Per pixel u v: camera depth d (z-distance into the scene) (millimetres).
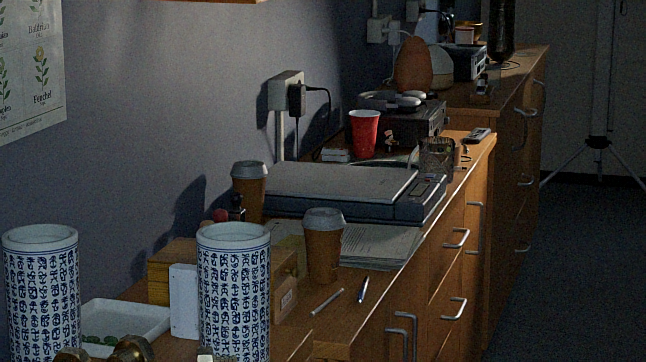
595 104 5235
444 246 2735
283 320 1956
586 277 4528
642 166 5773
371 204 2467
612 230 5119
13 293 1597
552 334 3972
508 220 3949
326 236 2095
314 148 3154
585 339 3932
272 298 1898
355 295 2072
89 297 1968
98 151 1962
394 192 2504
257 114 2717
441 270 2746
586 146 5354
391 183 2575
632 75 5686
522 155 4212
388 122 3125
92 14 1907
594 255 4786
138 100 2097
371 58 3727
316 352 1876
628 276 4542
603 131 5253
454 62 3895
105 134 1982
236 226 1673
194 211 2389
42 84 1727
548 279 4504
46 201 1806
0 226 1685
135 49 2070
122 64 2025
